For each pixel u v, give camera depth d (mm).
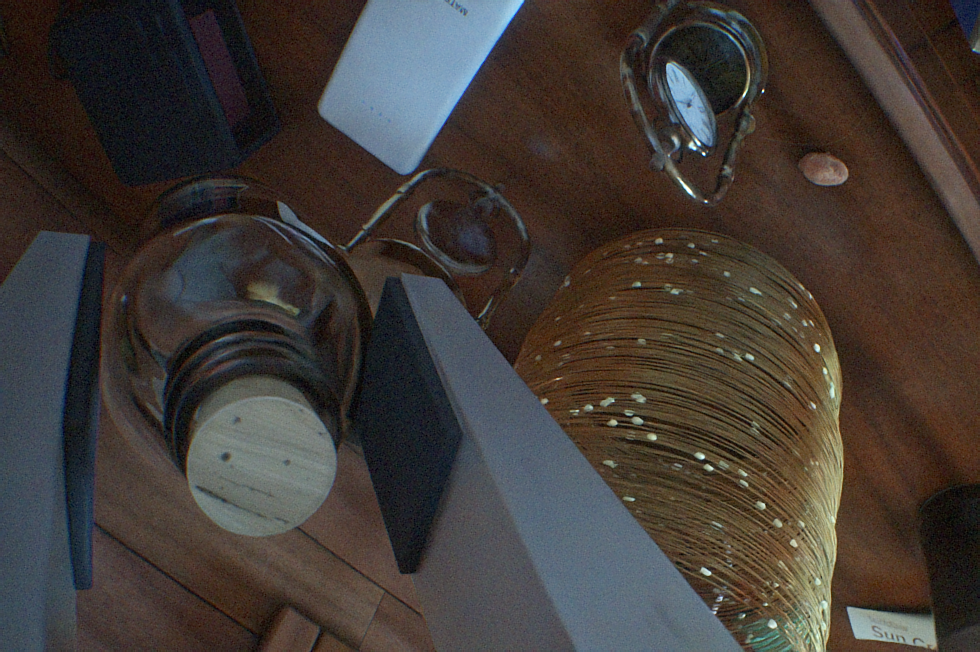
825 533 381
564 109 397
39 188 439
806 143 392
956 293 445
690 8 345
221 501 70
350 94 385
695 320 378
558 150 416
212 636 466
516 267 412
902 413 520
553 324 410
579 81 383
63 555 56
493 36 356
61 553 54
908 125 347
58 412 53
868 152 390
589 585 69
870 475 569
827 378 428
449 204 393
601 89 385
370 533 593
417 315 91
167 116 364
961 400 503
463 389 83
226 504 70
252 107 388
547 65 379
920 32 542
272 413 69
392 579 596
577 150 414
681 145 315
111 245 478
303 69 391
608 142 408
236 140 381
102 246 72
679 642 69
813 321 443
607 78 380
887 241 428
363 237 346
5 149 421
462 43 358
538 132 409
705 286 402
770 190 416
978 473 549
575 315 393
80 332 62
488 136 414
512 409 85
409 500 87
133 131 372
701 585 510
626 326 374
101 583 416
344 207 460
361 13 351
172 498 471
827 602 356
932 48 583
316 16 366
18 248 419
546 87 388
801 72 364
